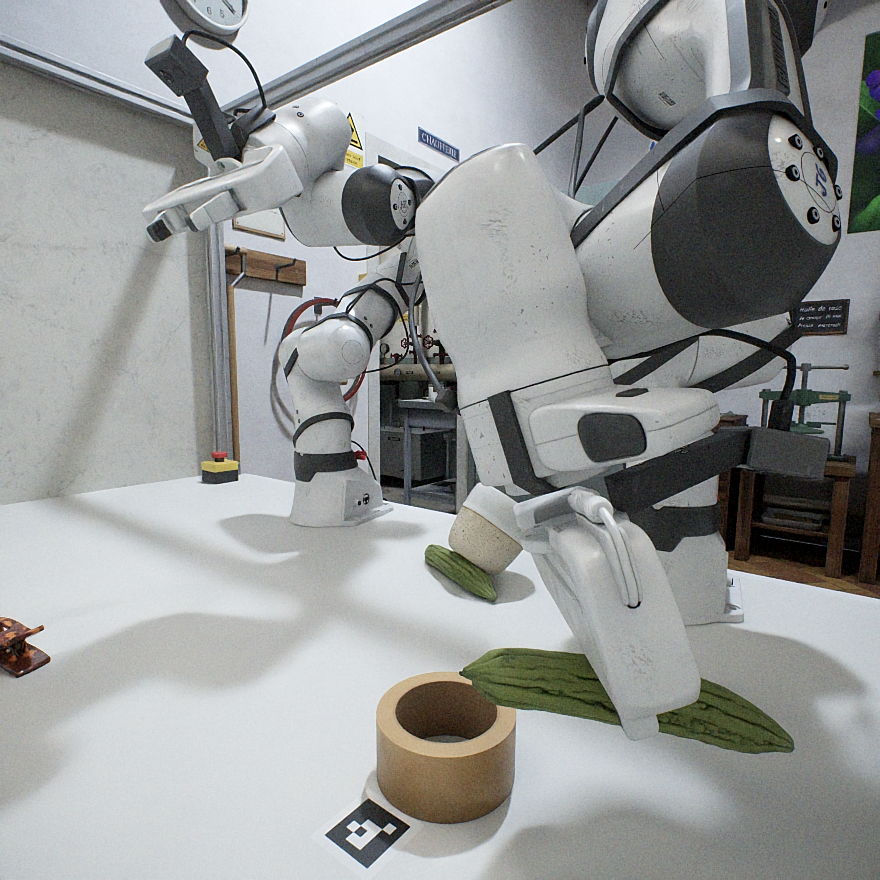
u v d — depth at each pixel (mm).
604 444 257
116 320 1369
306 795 389
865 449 3406
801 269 256
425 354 5415
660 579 224
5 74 1160
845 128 3316
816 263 258
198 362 1546
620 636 222
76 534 1002
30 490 1255
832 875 330
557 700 307
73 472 1321
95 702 495
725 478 3340
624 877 327
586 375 280
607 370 295
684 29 351
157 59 551
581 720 475
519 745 443
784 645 610
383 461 5275
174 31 1792
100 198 1319
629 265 291
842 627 655
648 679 220
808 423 3217
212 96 590
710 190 248
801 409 3230
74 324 1298
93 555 889
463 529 759
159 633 627
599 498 234
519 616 678
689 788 398
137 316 1408
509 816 372
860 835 358
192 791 391
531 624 657
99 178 1314
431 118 2837
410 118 2712
